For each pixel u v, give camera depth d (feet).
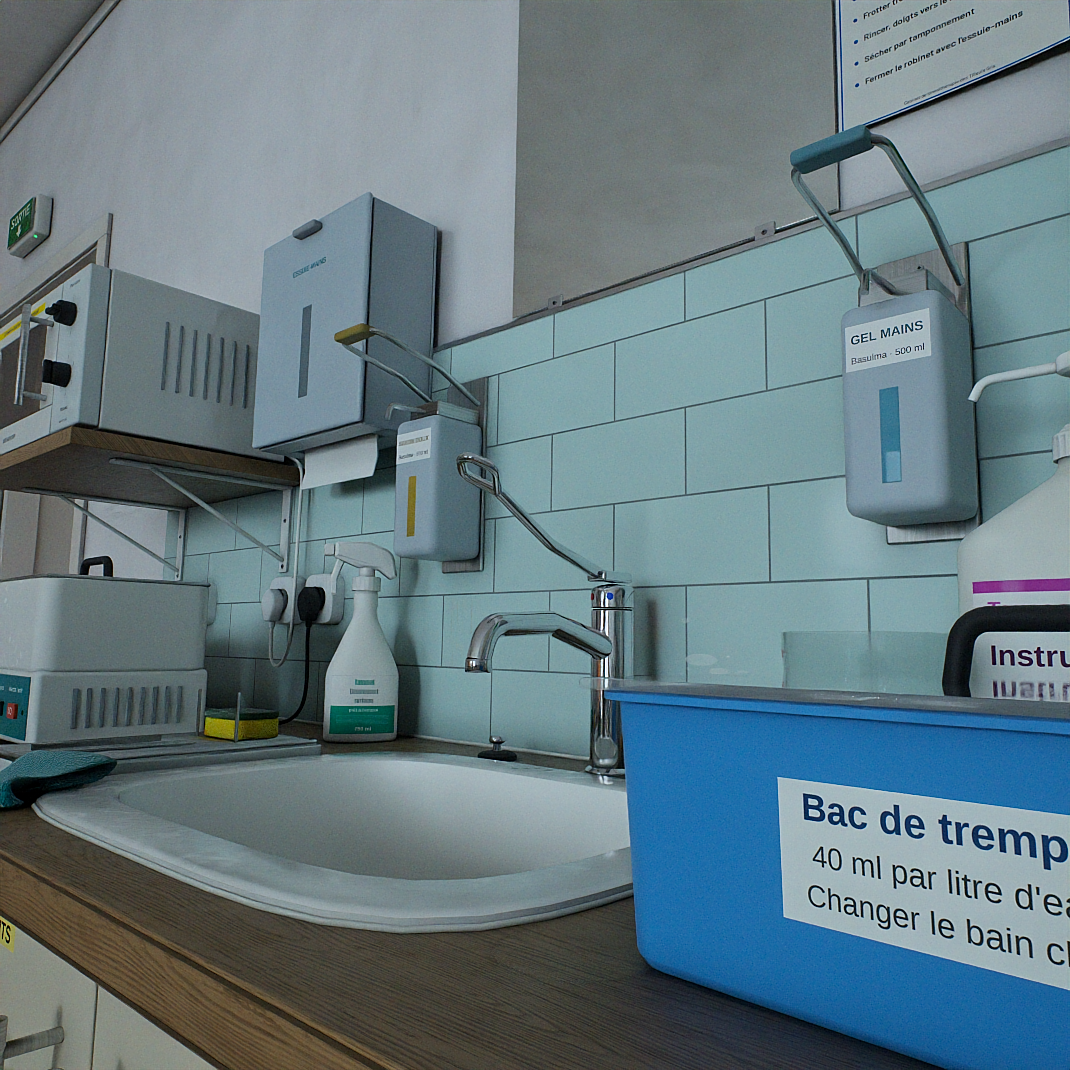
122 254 7.219
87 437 3.981
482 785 2.865
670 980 1.142
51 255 8.503
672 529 3.145
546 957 1.219
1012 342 2.434
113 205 7.486
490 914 1.345
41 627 3.176
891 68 2.776
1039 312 2.395
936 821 0.912
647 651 3.162
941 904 0.905
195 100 6.541
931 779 0.919
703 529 3.056
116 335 4.226
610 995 1.090
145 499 5.488
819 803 1.004
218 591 5.403
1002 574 1.884
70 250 8.000
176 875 1.583
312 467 4.455
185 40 6.796
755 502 2.928
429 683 3.960
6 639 3.407
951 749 0.907
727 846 1.088
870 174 2.812
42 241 8.723
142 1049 1.547
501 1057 0.922
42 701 3.132
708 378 3.109
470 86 4.284
